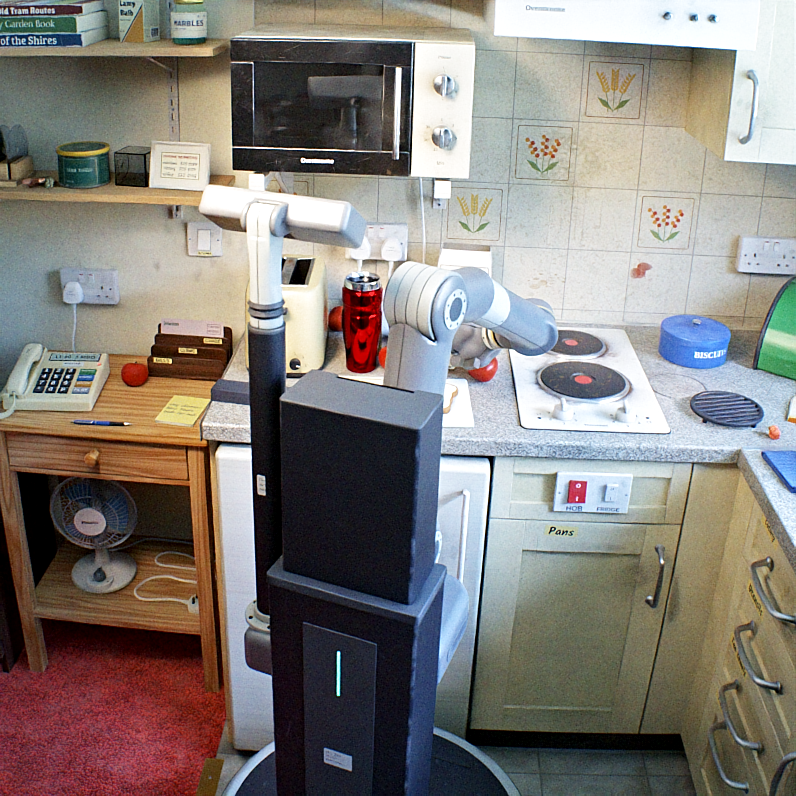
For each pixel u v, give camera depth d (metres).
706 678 1.853
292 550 1.284
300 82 1.789
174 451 2.055
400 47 1.746
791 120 1.810
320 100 1.797
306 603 1.284
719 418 1.815
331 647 1.289
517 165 2.192
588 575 1.872
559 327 2.260
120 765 2.041
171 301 2.375
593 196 2.203
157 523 2.603
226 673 2.053
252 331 1.270
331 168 1.832
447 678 1.938
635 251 2.239
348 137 1.817
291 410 1.211
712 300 2.266
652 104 2.121
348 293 1.951
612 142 2.157
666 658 1.923
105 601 2.303
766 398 1.925
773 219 2.188
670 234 2.219
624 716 1.984
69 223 2.325
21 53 1.974
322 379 1.267
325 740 1.355
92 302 2.357
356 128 1.811
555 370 2.012
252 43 1.762
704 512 1.797
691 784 2.005
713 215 2.196
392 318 1.365
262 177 1.835
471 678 2.043
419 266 1.371
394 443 1.166
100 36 2.085
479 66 2.123
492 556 1.862
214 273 2.342
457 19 2.091
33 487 2.462
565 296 2.289
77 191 2.091
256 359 1.281
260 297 1.253
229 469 1.802
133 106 2.216
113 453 2.069
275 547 1.381
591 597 1.890
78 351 2.442
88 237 2.334
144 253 2.337
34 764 2.023
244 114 1.808
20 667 2.323
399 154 1.813
